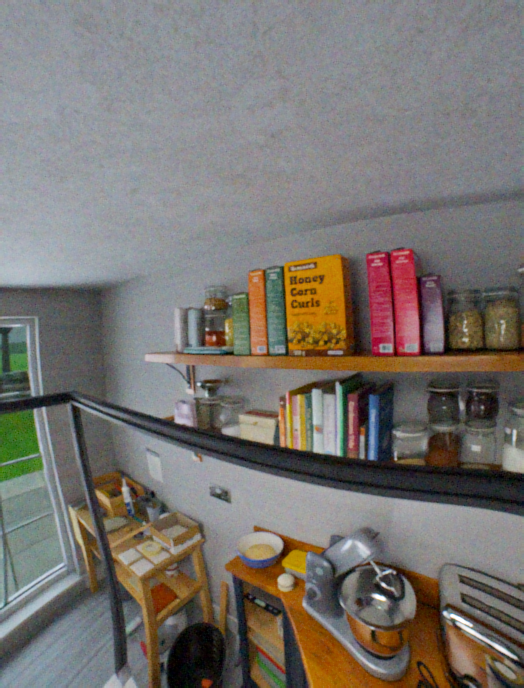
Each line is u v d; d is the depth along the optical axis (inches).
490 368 24.19
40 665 53.61
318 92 14.64
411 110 15.55
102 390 83.56
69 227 32.27
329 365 34.37
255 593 45.50
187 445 17.72
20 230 29.49
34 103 12.88
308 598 32.29
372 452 32.11
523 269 23.18
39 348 68.16
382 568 33.26
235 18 9.84
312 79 13.50
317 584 32.54
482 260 30.36
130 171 22.45
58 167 19.07
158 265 60.30
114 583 30.70
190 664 50.17
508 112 14.99
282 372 47.73
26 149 16.18
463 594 26.38
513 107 14.63
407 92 13.98
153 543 54.97
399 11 9.83
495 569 29.03
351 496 41.15
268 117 17.29
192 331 52.44
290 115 17.10
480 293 30.81
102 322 84.05
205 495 60.13
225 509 56.82
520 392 28.05
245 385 52.17
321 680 26.03
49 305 70.85
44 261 44.67
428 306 29.47
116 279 70.29
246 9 9.55
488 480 8.77
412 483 10.36
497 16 10.26
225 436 17.01
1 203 22.48
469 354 26.21
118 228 36.03
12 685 51.26
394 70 12.47
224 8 9.48
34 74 11.44
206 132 18.55
